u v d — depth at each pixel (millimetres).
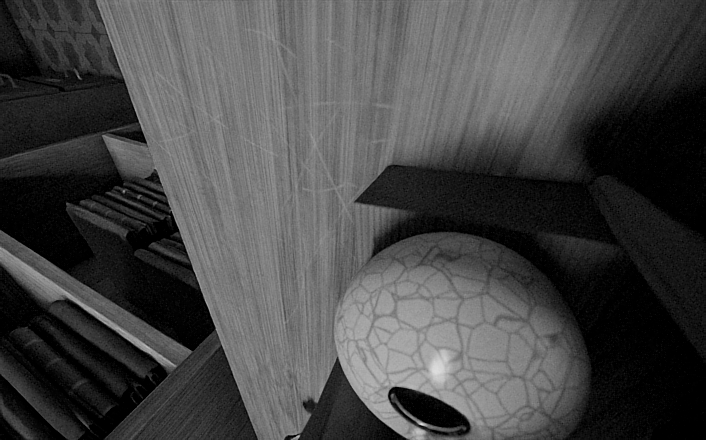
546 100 62
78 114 1173
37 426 256
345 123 86
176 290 435
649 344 79
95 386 288
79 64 1486
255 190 120
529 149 68
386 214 65
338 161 94
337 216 107
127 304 734
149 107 123
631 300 75
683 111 54
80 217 528
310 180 104
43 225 745
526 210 58
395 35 68
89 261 855
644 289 73
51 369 295
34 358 306
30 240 730
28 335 325
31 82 1174
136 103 126
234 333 215
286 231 125
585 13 53
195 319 466
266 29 82
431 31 65
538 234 52
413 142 80
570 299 56
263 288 160
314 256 125
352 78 78
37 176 706
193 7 89
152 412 242
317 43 78
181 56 101
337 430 56
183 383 263
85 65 1467
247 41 87
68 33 1397
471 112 70
